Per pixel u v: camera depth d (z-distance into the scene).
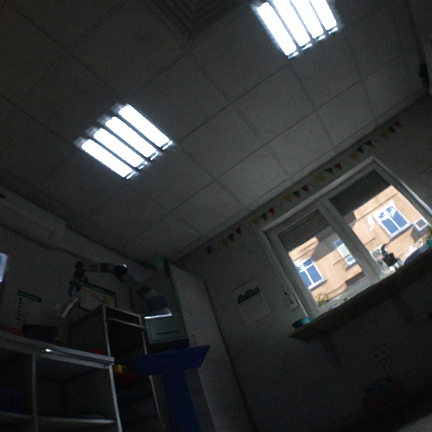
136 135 2.469
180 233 3.407
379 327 2.076
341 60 2.278
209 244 3.600
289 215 3.224
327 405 1.981
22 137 2.062
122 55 1.858
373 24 2.039
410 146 2.627
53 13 1.479
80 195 2.650
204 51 1.995
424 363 1.720
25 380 1.152
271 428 2.113
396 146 2.729
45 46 1.629
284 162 3.025
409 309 1.997
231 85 2.262
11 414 0.923
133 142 2.465
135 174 2.669
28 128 2.027
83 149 2.330
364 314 2.203
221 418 1.965
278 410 2.175
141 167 2.633
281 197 3.308
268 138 2.751
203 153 2.694
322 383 2.105
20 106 1.883
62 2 1.444
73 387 1.645
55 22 1.530
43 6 1.418
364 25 2.039
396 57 2.337
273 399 2.254
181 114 2.348
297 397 2.153
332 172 3.051
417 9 1.841
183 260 3.720
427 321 1.863
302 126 2.739
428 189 2.331
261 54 2.110
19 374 1.210
